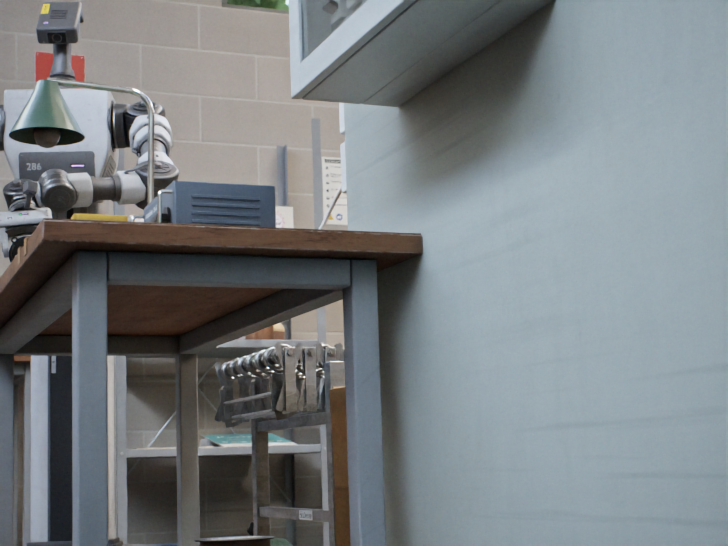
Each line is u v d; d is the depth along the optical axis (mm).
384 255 1783
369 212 1975
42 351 2615
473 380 1633
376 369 1786
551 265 1457
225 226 1681
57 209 2767
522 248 1521
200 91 5381
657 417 1260
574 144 1416
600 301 1360
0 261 4972
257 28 5520
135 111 3146
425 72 1714
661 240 1259
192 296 2130
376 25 1525
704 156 1198
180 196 1786
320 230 1732
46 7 3216
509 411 1543
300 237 1717
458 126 1689
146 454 4616
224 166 5375
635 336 1298
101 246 1637
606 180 1354
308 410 2726
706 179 1195
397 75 1723
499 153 1580
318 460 5352
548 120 1470
